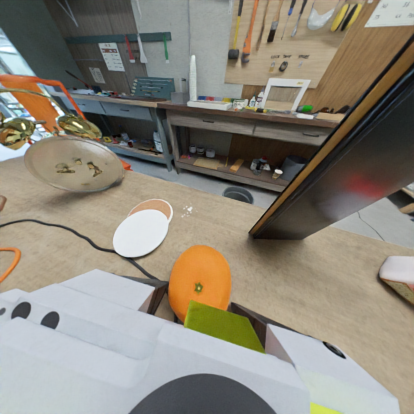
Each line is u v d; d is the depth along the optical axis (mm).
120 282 63
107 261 143
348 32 810
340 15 729
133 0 997
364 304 125
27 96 721
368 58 851
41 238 160
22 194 217
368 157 69
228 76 1162
